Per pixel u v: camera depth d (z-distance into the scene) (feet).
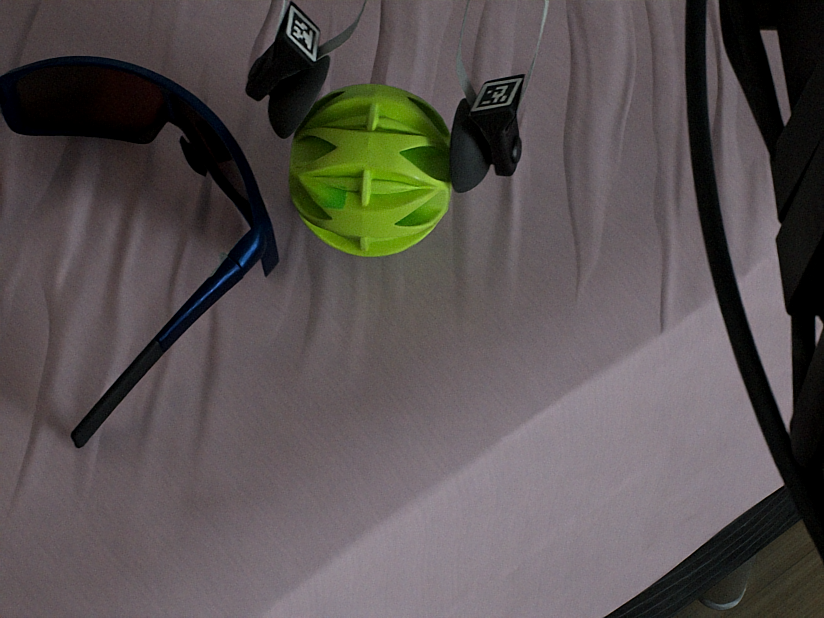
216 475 2.561
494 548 2.860
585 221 2.817
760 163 2.885
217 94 2.941
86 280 2.742
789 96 1.372
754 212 2.848
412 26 3.024
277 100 2.611
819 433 1.199
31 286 2.734
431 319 2.713
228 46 2.997
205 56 2.985
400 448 2.605
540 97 2.947
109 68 2.706
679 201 2.842
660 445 3.041
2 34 3.006
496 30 3.018
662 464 3.112
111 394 2.550
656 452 3.052
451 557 2.767
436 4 3.054
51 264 2.756
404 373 2.661
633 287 2.764
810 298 1.296
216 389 2.640
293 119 2.596
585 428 2.769
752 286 2.843
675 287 2.779
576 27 3.033
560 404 2.680
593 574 3.273
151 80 2.683
